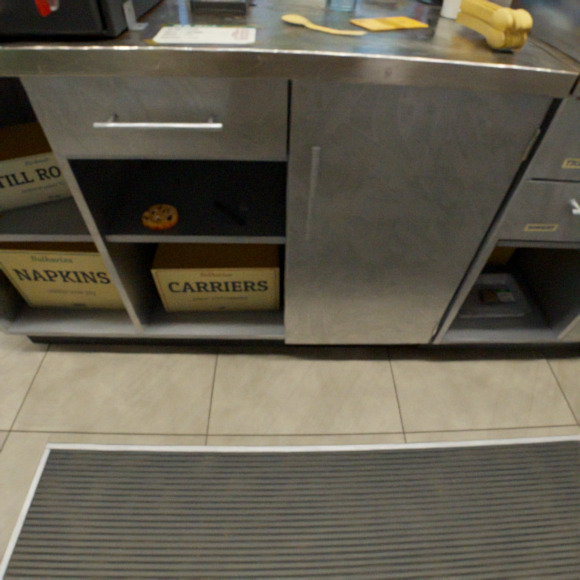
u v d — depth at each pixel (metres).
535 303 1.223
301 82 0.563
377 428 1.062
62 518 0.864
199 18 0.622
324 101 0.586
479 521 0.906
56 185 0.876
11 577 0.777
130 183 0.962
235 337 1.111
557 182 0.697
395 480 0.970
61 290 1.066
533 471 0.993
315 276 0.893
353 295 0.950
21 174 0.824
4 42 0.504
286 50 0.512
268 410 1.084
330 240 0.809
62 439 0.990
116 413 1.050
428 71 0.534
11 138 0.857
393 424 1.072
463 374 1.193
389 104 0.592
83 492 0.906
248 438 1.026
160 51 0.504
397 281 0.915
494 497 0.945
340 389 1.141
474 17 0.626
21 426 1.005
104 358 1.167
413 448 1.028
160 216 0.853
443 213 0.761
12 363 1.134
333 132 0.626
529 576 0.829
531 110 0.600
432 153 0.659
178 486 0.931
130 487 0.922
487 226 0.790
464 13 0.645
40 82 0.545
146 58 0.509
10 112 1.051
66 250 0.953
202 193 0.945
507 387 1.167
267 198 0.942
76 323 1.097
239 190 0.960
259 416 1.071
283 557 0.840
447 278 0.912
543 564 0.844
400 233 0.799
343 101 0.587
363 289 0.934
